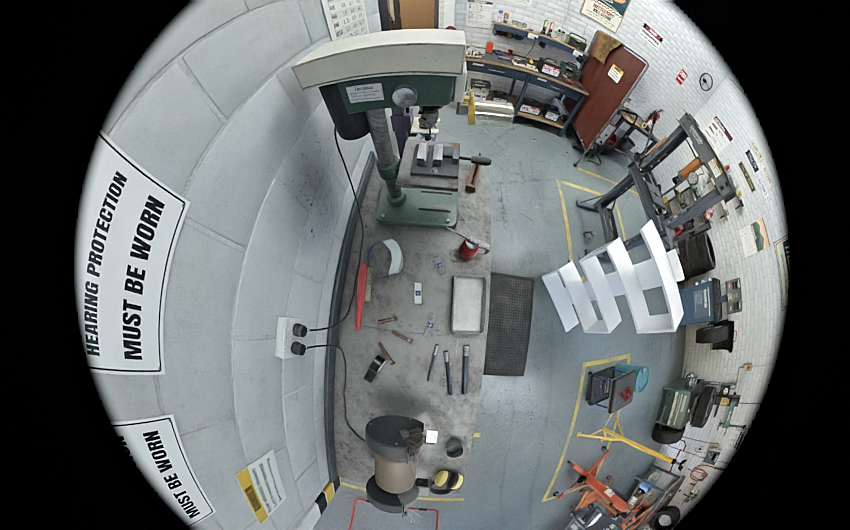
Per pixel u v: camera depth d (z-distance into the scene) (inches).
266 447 11.25
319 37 11.52
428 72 11.28
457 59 9.86
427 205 36.45
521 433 53.51
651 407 48.60
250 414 11.00
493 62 56.89
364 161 37.58
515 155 83.70
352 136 19.57
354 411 28.37
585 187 80.45
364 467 24.87
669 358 55.29
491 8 38.89
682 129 18.12
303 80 10.59
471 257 34.43
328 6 8.49
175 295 5.87
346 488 44.94
